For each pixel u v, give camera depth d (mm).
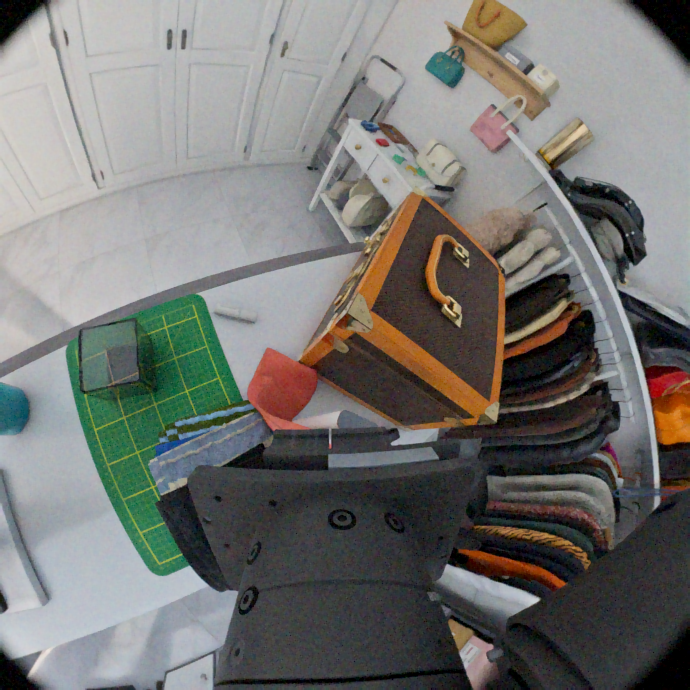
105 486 221
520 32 477
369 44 1010
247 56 849
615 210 482
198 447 258
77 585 151
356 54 1071
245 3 550
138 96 745
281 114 1370
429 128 1130
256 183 1699
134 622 604
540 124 686
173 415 292
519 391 941
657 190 425
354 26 847
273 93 1172
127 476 240
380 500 75
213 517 74
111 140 866
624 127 417
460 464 76
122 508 222
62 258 956
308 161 1986
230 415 311
